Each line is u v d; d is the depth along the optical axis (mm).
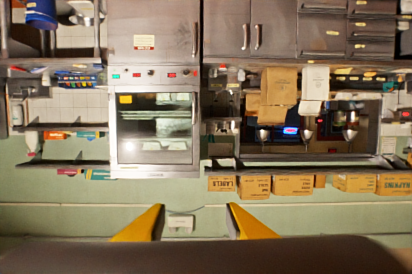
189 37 1689
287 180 2293
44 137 2319
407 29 1882
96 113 2460
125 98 1723
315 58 1762
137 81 1714
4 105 2383
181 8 1669
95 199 2545
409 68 1830
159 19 1673
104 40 2393
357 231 2641
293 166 2554
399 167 2480
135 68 1705
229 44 1743
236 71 2078
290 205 2577
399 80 2042
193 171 1784
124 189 2541
